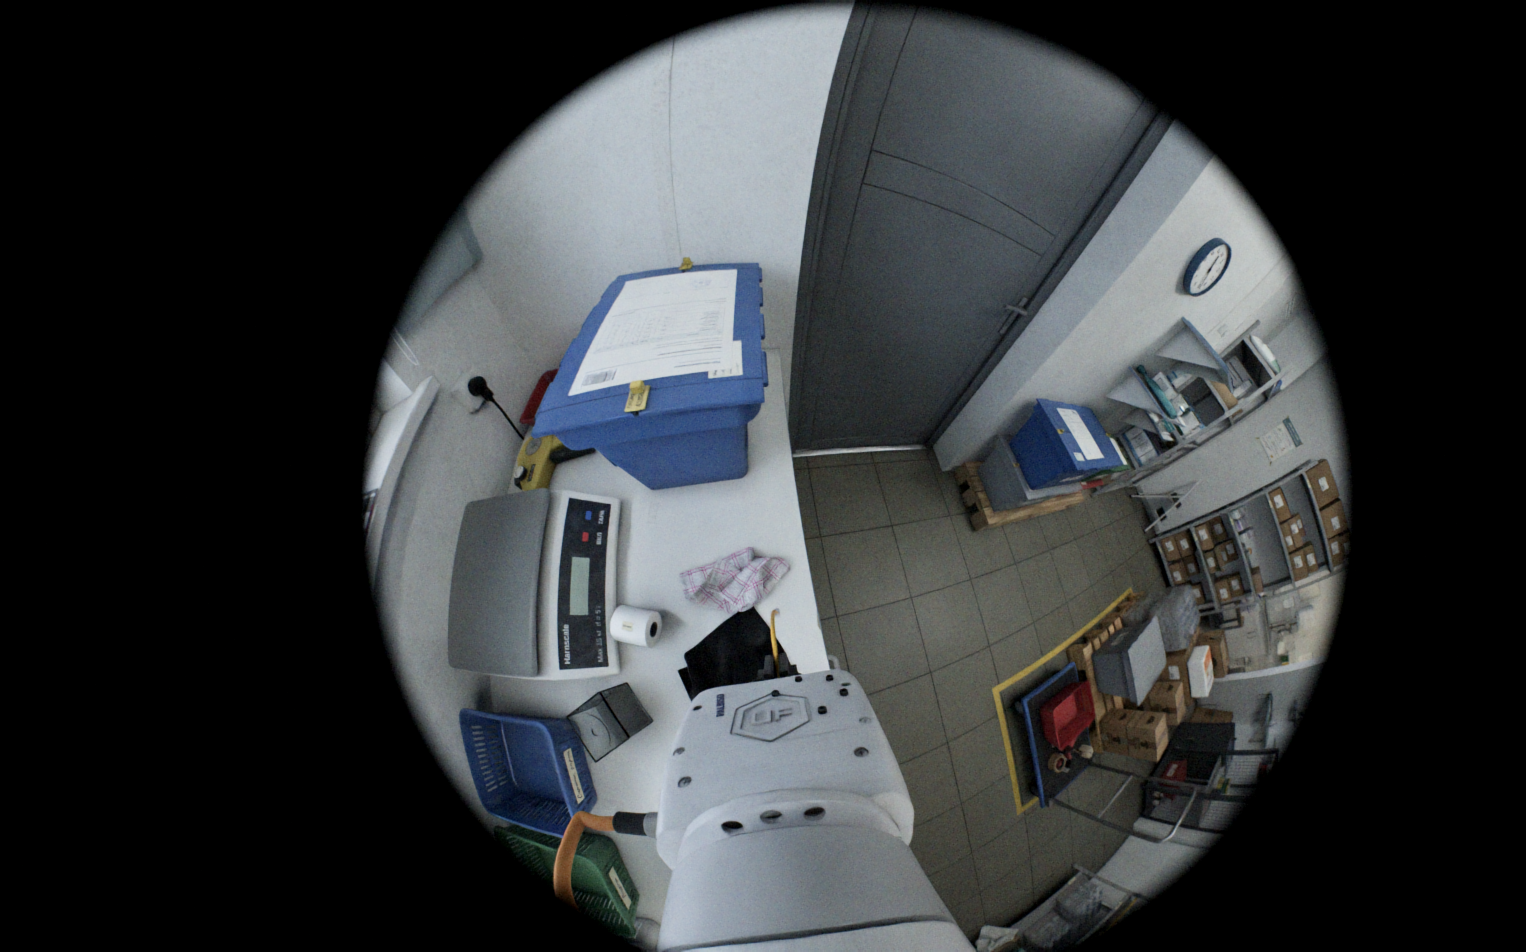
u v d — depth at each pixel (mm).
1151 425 1338
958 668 1229
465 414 224
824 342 903
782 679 140
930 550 1474
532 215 155
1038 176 401
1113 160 282
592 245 274
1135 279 522
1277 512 846
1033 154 344
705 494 460
